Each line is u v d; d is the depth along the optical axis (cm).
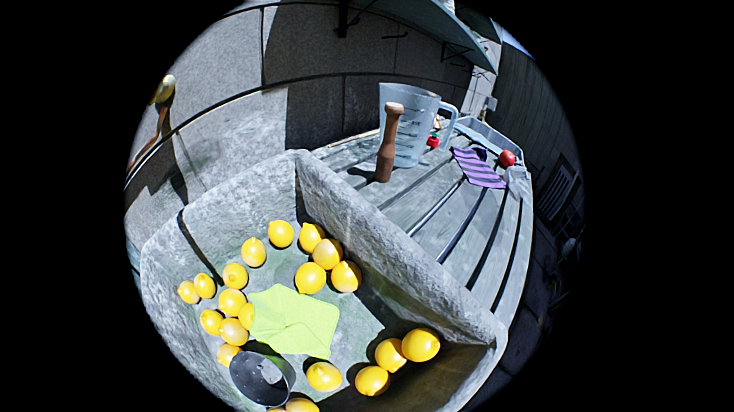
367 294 33.4
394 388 18.3
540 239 117.7
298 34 19.9
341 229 30.7
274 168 31.5
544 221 130.8
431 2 10.7
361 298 32.8
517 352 46.9
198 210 23.2
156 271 15.7
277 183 34.2
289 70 25.3
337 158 35.4
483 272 19.5
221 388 10.0
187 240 23.3
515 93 111.9
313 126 38.8
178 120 15.0
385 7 19.4
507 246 22.2
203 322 18.4
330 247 32.1
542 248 109.1
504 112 144.3
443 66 52.7
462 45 34.9
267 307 27.9
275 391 15.5
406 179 31.9
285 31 17.8
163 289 15.5
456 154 40.1
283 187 35.9
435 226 24.8
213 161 26.1
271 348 23.7
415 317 24.0
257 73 21.5
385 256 22.4
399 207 27.0
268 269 35.4
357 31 25.7
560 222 113.1
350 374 21.9
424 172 34.0
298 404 13.2
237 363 14.7
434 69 51.0
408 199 28.3
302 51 23.6
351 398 17.9
